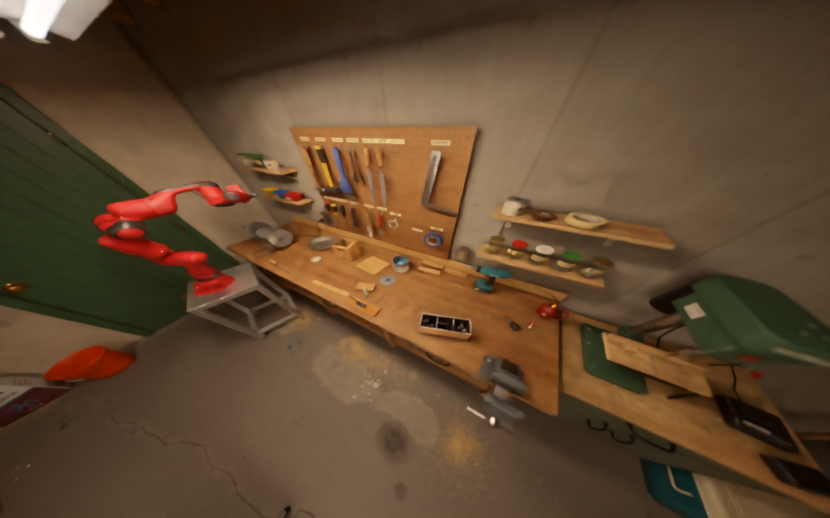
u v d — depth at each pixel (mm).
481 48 497
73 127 1062
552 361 768
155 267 1562
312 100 840
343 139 889
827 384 713
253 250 1485
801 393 786
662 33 373
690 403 715
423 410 1238
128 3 916
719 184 480
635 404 715
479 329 891
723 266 597
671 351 874
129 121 1192
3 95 896
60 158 1069
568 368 822
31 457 1092
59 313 1274
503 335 864
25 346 1229
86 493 981
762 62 350
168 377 1428
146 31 994
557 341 837
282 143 1148
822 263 497
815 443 923
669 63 393
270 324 1660
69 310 1313
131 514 925
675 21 359
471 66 530
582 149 550
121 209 785
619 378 764
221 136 1412
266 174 1476
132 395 1336
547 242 817
